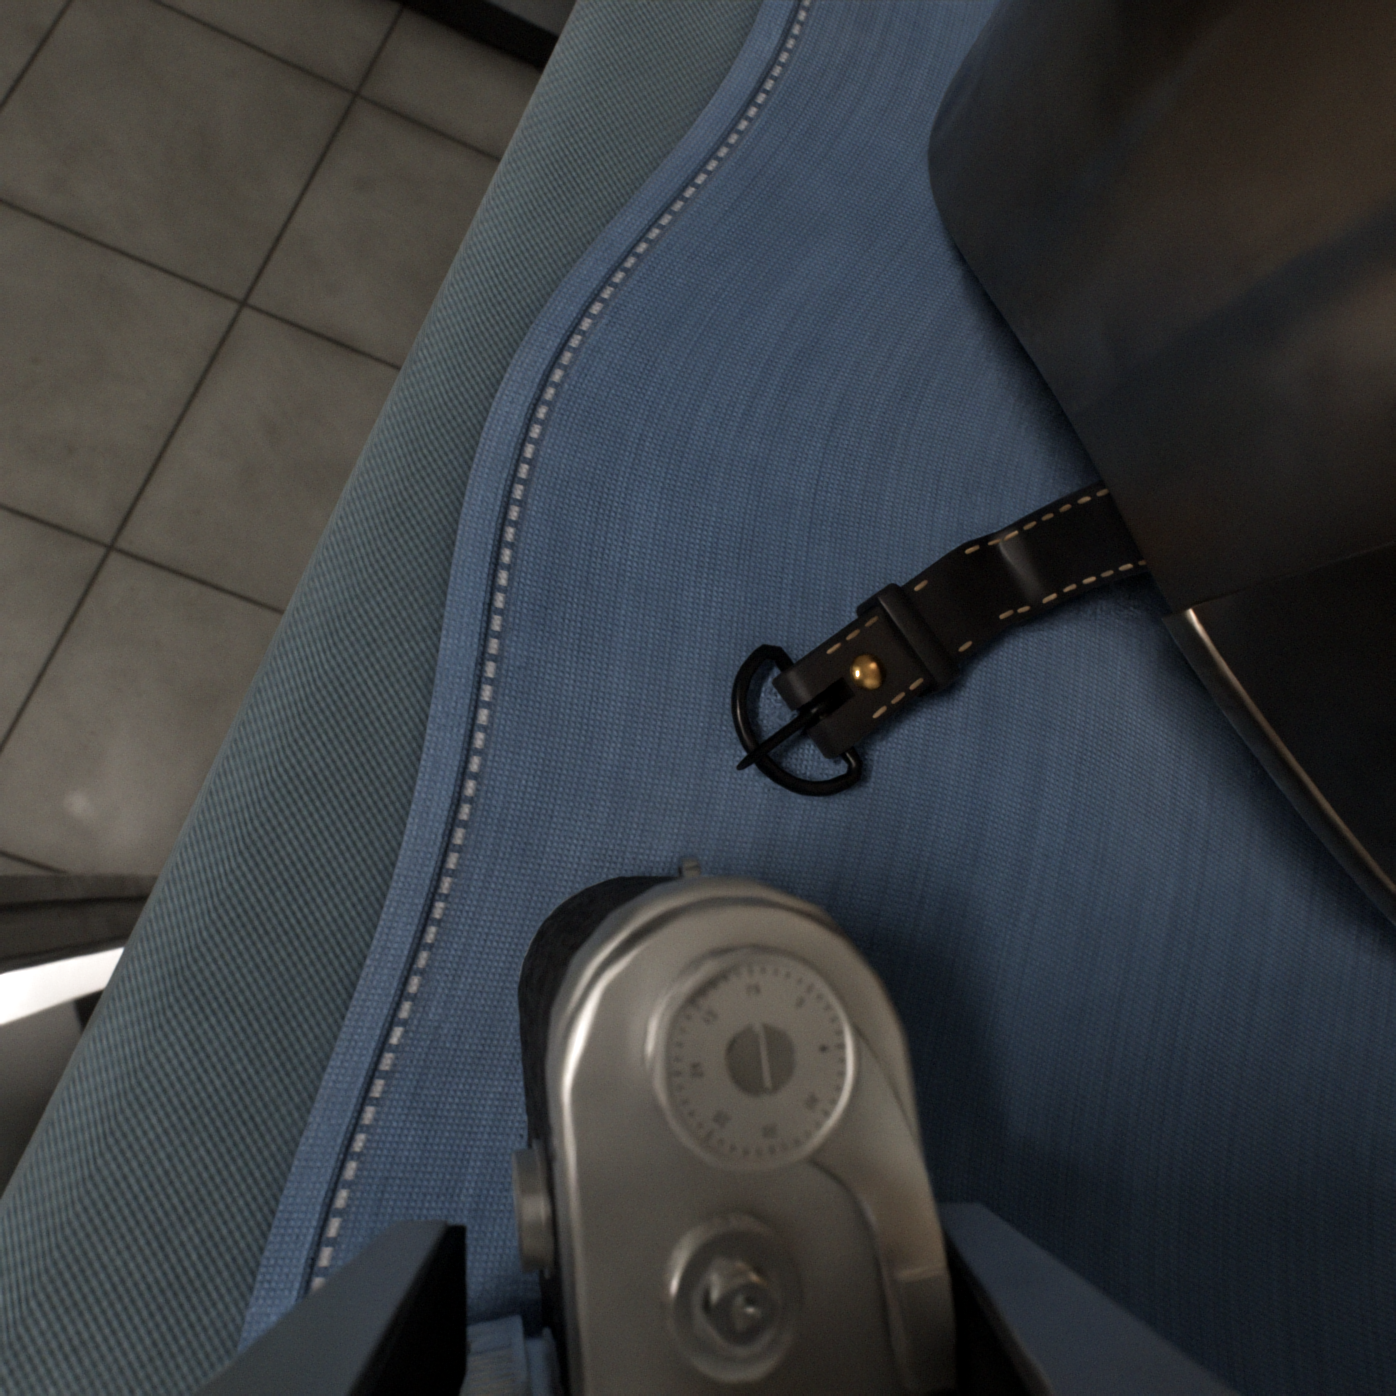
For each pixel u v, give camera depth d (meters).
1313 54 0.097
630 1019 0.084
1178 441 0.124
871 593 0.168
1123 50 0.122
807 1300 0.083
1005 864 0.163
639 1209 0.081
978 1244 0.091
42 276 0.983
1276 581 0.117
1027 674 0.171
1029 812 0.166
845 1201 0.085
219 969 0.136
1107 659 0.175
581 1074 0.082
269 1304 0.126
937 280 0.184
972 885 0.161
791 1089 0.080
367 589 0.151
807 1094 0.080
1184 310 0.117
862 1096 0.085
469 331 0.165
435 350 0.164
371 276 1.059
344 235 1.062
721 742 0.155
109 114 1.034
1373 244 0.095
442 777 0.145
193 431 0.983
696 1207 0.082
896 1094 0.085
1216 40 0.107
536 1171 0.103
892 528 0.171
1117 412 0.131
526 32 1.097
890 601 0.157
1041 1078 0.156
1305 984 0.170
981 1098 0.154
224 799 0.143
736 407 0.168
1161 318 0.121
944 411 0.179
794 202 0.180
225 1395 0.071
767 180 0.179
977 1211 0.098
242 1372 0.074
